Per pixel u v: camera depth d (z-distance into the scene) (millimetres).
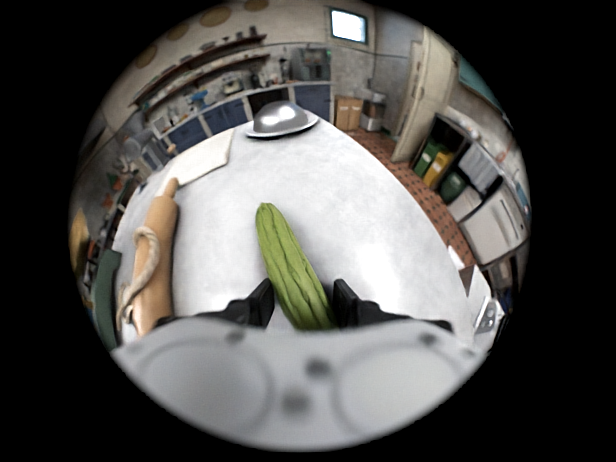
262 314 69
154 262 85
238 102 1163
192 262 137
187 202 197
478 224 603
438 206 1088
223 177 217
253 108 1673
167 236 132
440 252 112
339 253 131
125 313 77
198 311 105
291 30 652
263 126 258
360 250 130
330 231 145
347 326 63
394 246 127
